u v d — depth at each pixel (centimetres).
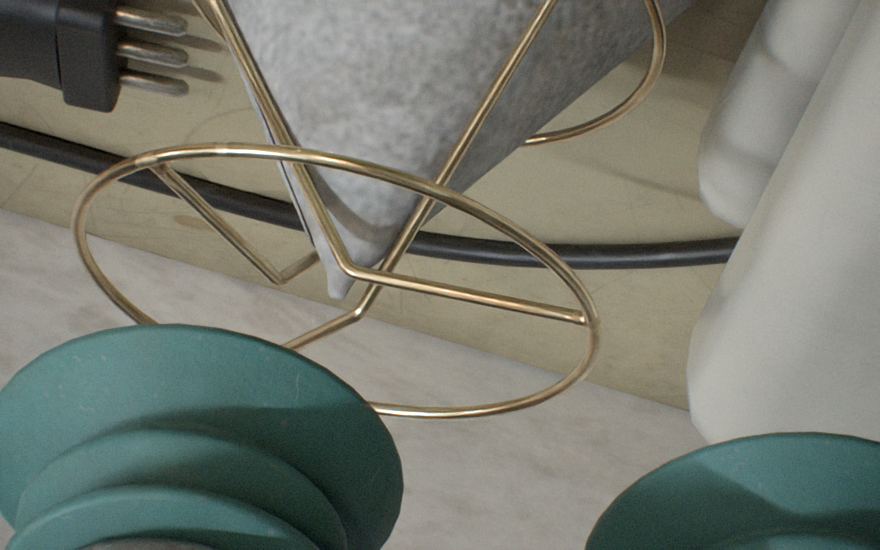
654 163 52.4
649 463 62.8
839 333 37.3
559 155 52.9
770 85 42.5
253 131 54.6
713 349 40.1
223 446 16.4
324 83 39.7
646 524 17.6
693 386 41.2
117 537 16.0
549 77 41.1
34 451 17.2
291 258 60.0
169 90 51.8
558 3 40.4
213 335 16.6
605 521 17.8
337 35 39.6
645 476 17.5
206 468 16.4
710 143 45.8
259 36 40.6
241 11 41.0
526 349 62.0
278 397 16.8
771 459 17.2
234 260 60.8
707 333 40.4
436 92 39.7
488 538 60.7
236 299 61.7
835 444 17.1
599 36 41.6
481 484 61.3
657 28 41.2
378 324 62.5
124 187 58.4
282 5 40.1
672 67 48.8
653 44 41.8
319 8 39.7
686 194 53.3
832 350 37.8
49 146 56.4
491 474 61.5
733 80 44.4
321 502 16.8
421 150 39.8
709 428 41.1
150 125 55.3
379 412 43.6
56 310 60.3
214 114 54.3
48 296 60.4
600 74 42.8
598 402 63.2
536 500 61.5
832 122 34.4
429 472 61.1
